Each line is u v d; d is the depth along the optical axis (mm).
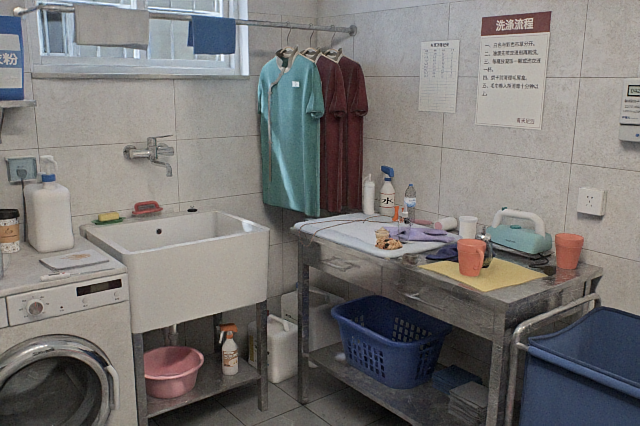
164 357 2651
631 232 1986
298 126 2710
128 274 2168
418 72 2630
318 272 3424
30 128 2373
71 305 1940
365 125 2947
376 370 2588
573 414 1612
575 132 2094
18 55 2185
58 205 2176
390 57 2752
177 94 2730
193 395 2483
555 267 1974
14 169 2332
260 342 2623
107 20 2184
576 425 1609
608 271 2066
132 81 2591
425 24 2563
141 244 2643
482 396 2232
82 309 1966
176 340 2717
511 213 2240
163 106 2699
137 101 2621
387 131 2831
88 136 2518
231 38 2500
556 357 1616
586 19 2011
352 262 2323
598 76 2005
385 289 2192
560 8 2078
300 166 2746
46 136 2415
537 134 2212
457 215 2562
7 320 1831
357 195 2866
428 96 2598
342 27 2868
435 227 2531
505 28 2255
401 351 2348
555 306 1973
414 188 2741
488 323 1838
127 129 2616
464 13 2397
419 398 2372
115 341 2062
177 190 2817
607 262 2064
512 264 2090
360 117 2794
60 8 2079
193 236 2797
